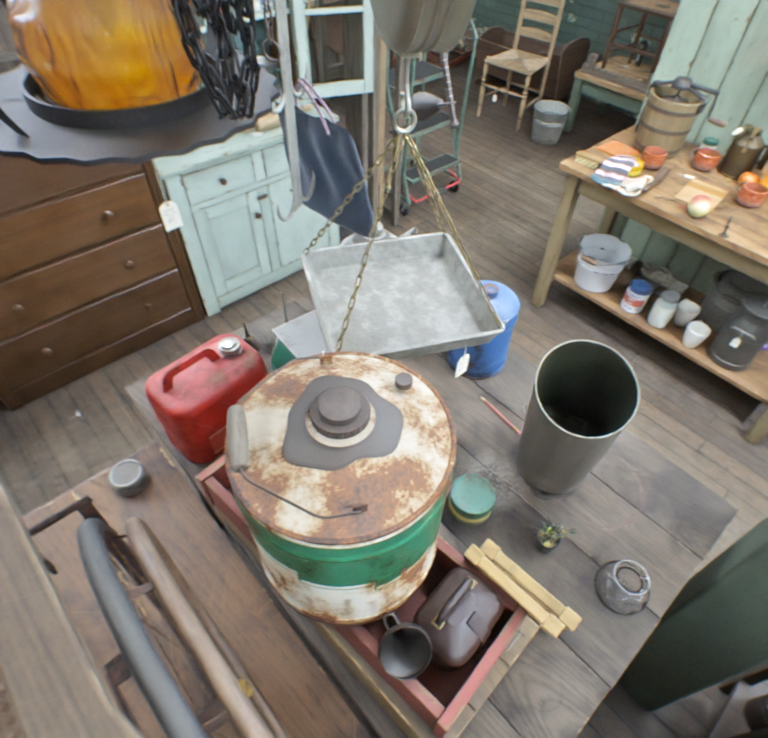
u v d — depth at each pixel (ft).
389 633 2.508
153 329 8.257
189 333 8.584
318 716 3.083
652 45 13.634
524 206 11.541
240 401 2.215
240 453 2.006
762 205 6.824
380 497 2.012
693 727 5.192
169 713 1.416
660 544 3.760
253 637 3.353
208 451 3.998
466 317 3.215
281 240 8.973
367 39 7.877
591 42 14.720
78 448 7.068
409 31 1.882
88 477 6.786
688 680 4.481
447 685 2.764
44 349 7.200
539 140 13.532
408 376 2.320
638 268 9.090
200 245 7.944
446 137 13.660
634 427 7.623
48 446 7.073
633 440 4.356
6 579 1.344
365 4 7.536
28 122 2.159
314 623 3.183
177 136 2.129
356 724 3.064
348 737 3.021
